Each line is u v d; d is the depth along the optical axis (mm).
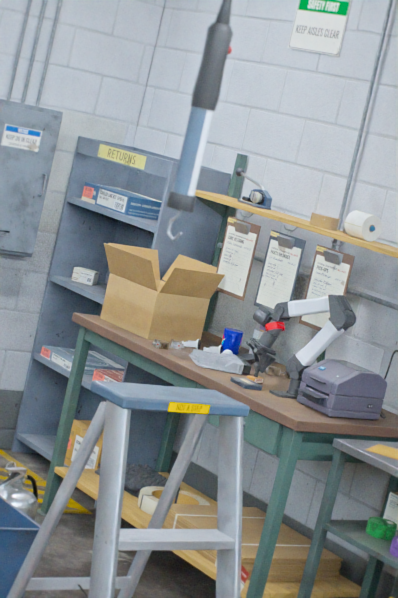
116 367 7051
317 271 5609
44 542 3565
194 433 3630
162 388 3517
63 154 7086
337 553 5770
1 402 7224
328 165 6066
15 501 5075
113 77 7142
